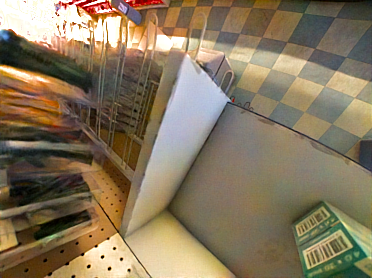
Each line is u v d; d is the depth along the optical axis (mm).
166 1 1811
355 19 841
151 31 2216
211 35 1643
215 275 257
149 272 223
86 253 212
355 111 1004
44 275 167
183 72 101
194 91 127
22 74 266
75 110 755
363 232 110
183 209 325
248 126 194
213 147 238
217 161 240
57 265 183
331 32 956
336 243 101
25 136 80
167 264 245
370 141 895
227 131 216
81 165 385
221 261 286
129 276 207
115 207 310
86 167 386
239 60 1528
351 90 985
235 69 1584
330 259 96
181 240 300
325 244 111
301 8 1030
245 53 1466
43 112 147
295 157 165
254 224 221
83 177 349
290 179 174
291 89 1289
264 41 1314
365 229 122
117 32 2796
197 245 304
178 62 96
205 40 1710
